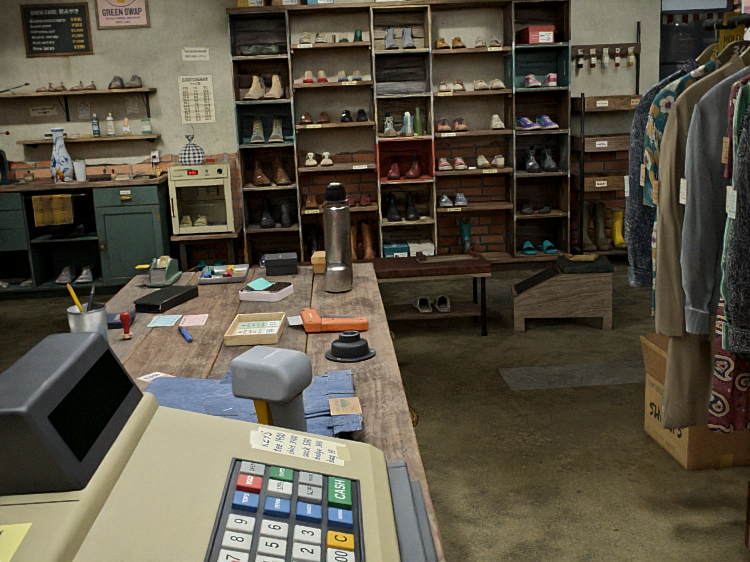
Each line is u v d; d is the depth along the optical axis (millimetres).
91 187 6165
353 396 1265
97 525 583
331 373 1384
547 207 6715
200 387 1348
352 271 2157
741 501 2830
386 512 702
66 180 6282
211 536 597
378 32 6447
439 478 3098
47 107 6470
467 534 2698
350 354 1533
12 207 6145
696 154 2169
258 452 754
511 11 6175
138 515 607
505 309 5431
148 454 703
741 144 1917
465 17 6496
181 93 6499
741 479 2985
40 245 6449
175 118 6541
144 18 6363
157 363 1571
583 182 6393
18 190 6112
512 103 6314
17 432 589
